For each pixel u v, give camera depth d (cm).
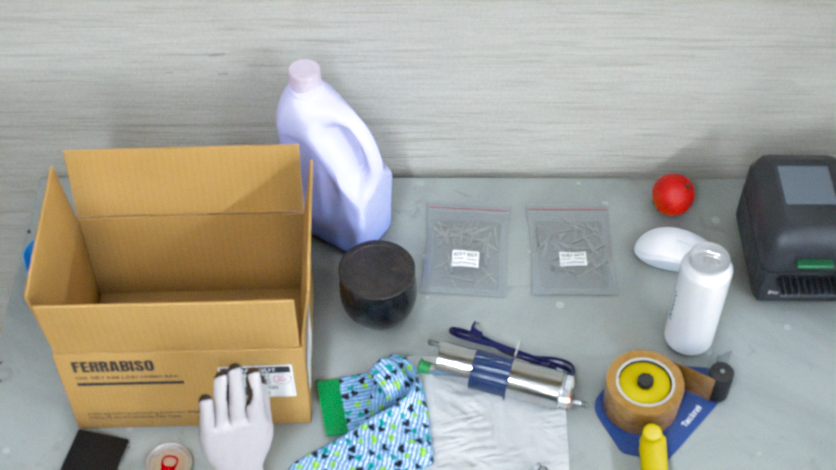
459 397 170.5
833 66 181.8
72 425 167.8
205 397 145.2
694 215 191.1
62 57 180.9
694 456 164.9
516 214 191.2
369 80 184.3
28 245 181.3
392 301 169.9
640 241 185.0
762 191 177.1
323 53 180.4
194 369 158.0
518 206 192.2
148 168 163.6
